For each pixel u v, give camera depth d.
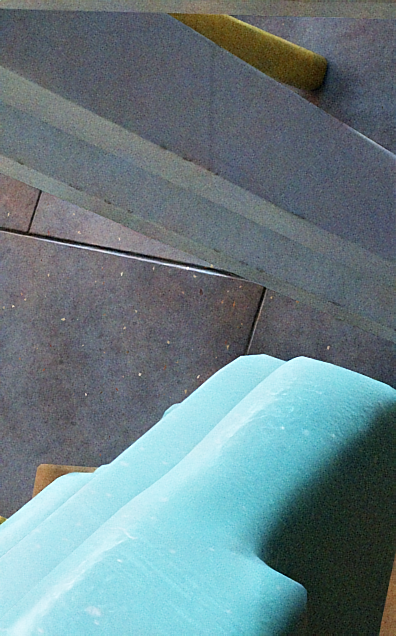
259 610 0.070
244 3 0.350
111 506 0.078
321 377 0.091
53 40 0.513
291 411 0.087
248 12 0.356
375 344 1.098
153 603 0.070
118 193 0.761
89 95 0.528
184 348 1.227
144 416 1.237
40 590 0.070
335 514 0.085
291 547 0.081
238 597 0.071
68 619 0.068
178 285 1.251
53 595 0.069
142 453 0.083
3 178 1.450
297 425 0.086
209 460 0.082
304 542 0.082
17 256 1.404
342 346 1.118
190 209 0.799
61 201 1.382
